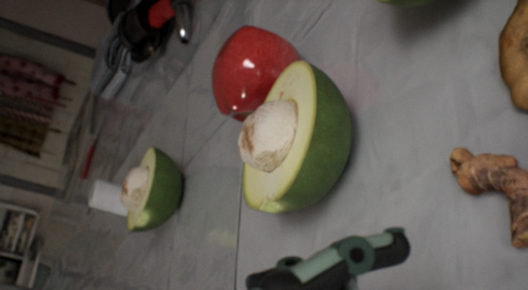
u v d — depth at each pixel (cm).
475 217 30.1
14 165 402.9
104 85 148.7
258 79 48.7
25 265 380.1
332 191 43.6
